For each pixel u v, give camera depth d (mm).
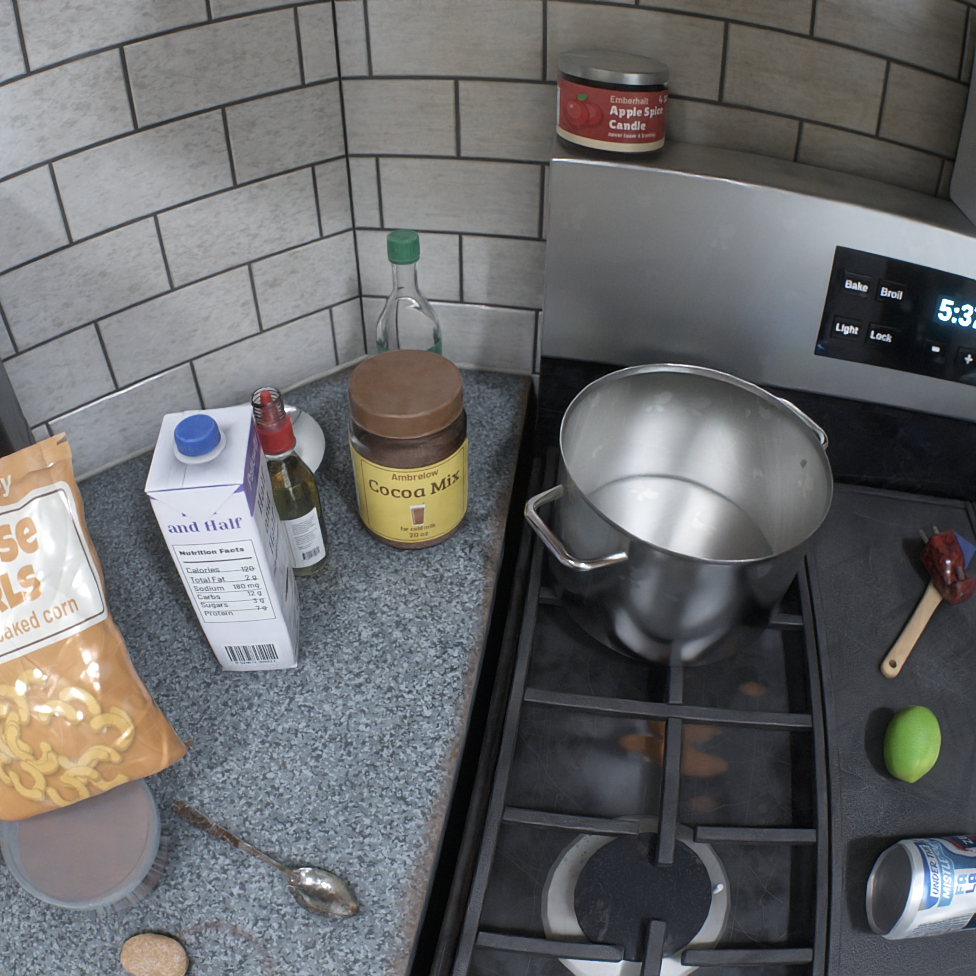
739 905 400
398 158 647
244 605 475
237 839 426
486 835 436
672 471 648
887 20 422
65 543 389
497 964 394
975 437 561
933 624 512
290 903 401
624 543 459
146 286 624
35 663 376
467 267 710
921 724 402
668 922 385
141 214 581
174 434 414
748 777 472
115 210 565
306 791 460
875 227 471
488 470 676
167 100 531
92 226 562
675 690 502
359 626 559
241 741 489
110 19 461
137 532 643
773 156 547
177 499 405
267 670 533
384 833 436
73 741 371
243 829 440
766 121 528
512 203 652
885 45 438
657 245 536
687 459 633
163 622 568
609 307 577
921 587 543
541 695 511
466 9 531
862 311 512
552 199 538
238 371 734
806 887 399
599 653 568
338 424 736
